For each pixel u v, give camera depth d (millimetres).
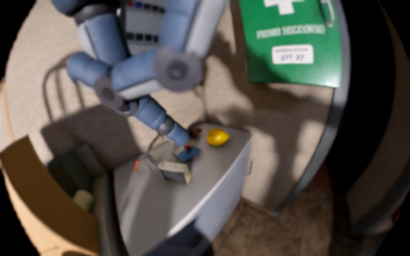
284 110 354
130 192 199
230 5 286
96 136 229
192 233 206
